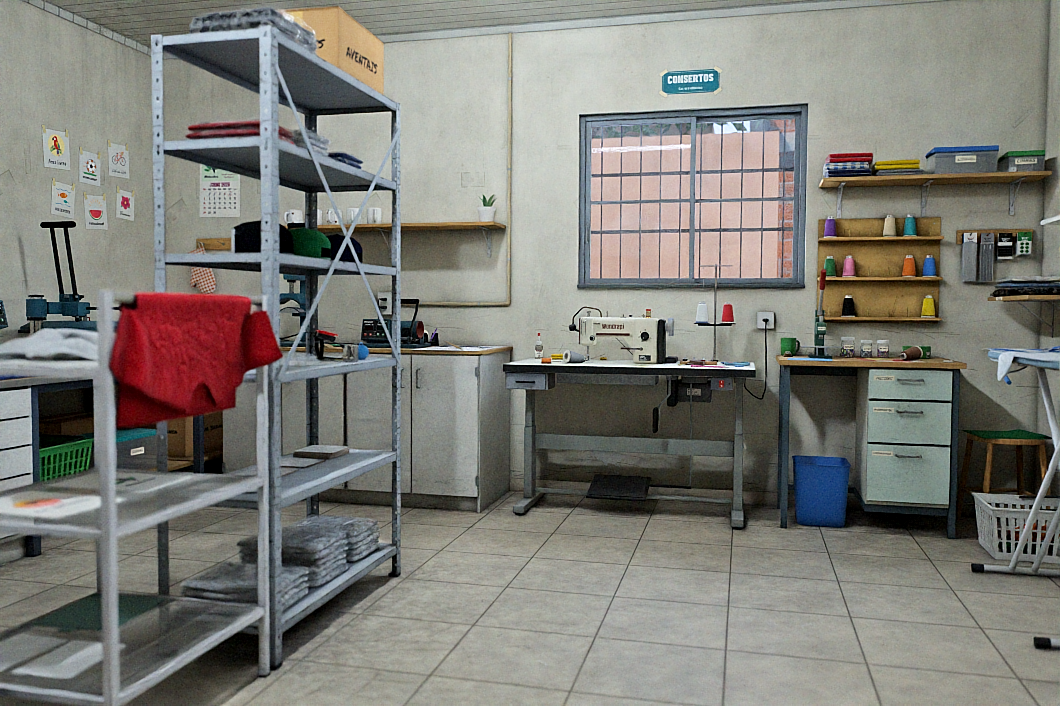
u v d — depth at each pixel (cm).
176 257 247.7
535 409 486.9
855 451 438.2
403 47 497.0
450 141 492.5
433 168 495.6
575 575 334.7
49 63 452.4
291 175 308.0
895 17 433.3
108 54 494.0
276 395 243.2
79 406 476.8
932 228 432.1
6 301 428.5
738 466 422.9
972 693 232.9
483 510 442.2
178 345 199.6
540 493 464.9
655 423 420.0
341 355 449.3
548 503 459.4
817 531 404.0
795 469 415.3
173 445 478.5
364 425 447.8
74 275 433.4
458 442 435.7
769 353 454.8
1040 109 419.3
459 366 433.9
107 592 180.5
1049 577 335.6
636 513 437.9
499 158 485.9
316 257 283.8
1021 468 414.9
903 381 392.1
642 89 465.1
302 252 281.6
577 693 231.5
